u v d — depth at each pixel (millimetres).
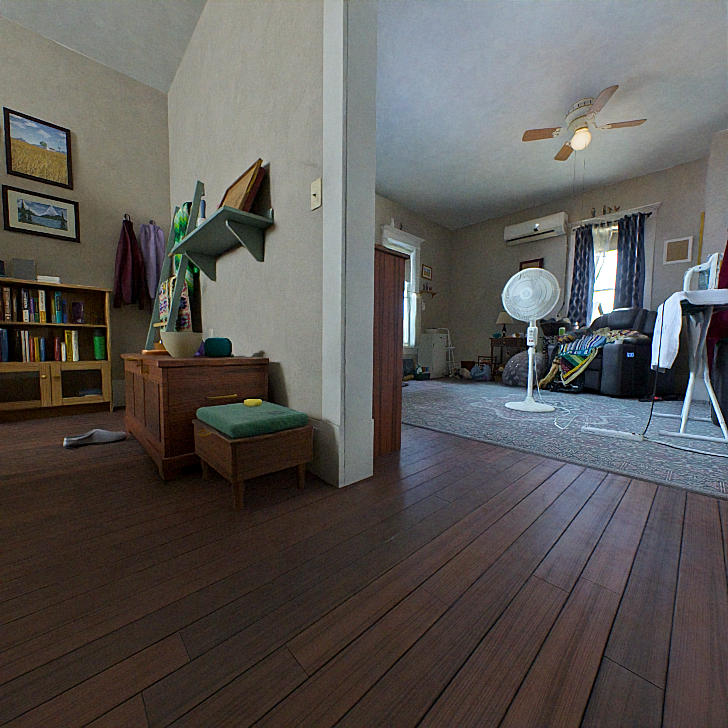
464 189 4733
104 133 2700
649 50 2498
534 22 2292
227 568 806
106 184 2727
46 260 2506
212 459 1173
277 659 574
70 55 2534
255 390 1556
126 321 2874
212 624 645
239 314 1971
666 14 2228
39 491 1212
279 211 1574
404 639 616
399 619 661
